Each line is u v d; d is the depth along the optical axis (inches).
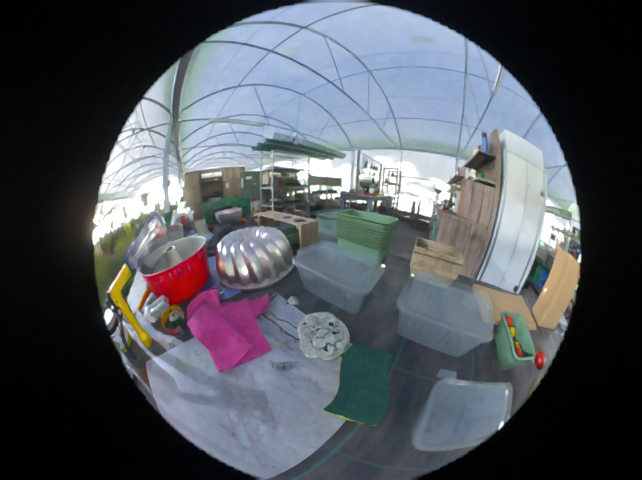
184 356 4.11
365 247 16.74
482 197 37.03
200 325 6.11
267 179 111.13
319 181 154.43
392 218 17.68
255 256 11.91
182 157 109.53
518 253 29.44
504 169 26.28
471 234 43.95
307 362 6.71
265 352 6.77
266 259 12.36
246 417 2.71
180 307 7.54
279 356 6.79
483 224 39.57
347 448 2.02
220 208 35.10
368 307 11.33
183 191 135.38
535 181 15.21
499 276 37.40
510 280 33.36
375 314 10.61
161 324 4.93
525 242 26.05
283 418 3.33
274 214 23.54
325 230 90.52
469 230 44.15
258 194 165.00
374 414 3.37
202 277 10.58
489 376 3.29
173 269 7.00
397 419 3.31
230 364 5.15
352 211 20.55
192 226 22.85
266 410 3.51
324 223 89.34
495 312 7.82
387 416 3.60
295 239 21.24
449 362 5.80
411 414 3.39
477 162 42.70
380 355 6.40
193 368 3.80
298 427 3.01
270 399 4.18
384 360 6.10
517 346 3.16
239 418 2.48
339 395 4.37
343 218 17.48
